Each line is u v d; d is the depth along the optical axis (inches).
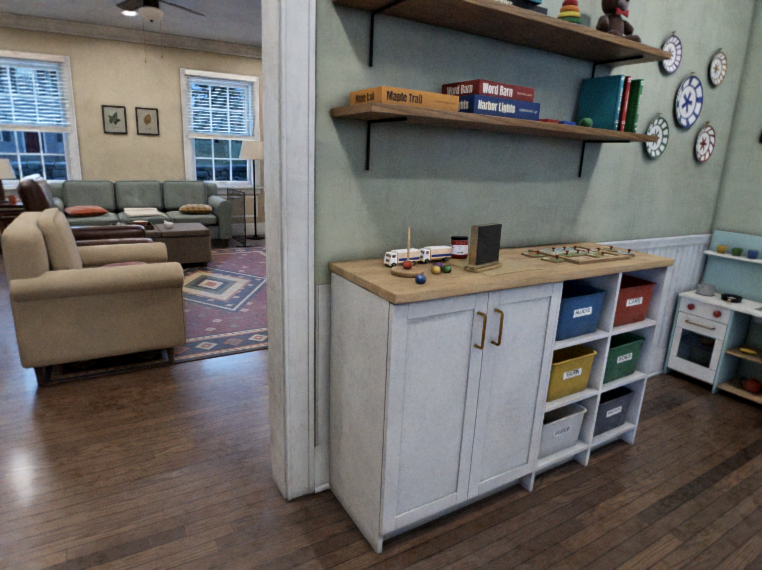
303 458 69.98
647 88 91.03
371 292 55.59
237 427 88.64
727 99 107.02
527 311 63.87
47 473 73.16
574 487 75.78
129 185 242.80
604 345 75.87
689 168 105.49
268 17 56.09
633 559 61.79
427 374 57.29
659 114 94.98
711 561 61.65
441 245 74.31
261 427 89.03
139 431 85.73
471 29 65.25
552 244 87.65
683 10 91.11
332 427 69.86
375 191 66.00
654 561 61.53
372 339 56.51
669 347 117.80
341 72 59.36
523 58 73.60
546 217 85.05
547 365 68.65
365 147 63.59
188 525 64.57
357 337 59.84
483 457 66.75
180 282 107.48
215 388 102.90
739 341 110.16
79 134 239.26
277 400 68.33
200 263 215.39
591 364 76.10
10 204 216.65
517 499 72.61
